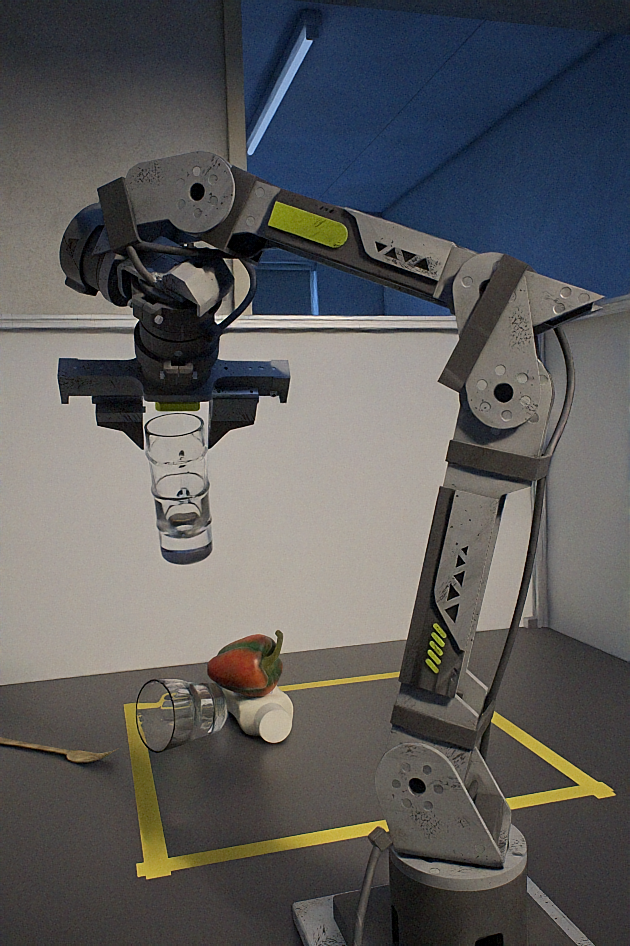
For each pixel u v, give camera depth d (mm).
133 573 1260
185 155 541
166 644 1280
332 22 2716
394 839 530
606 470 1262
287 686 1168
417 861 527
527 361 481
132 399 660
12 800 838
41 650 1228
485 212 3860
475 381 492
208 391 641
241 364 664
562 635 1390
